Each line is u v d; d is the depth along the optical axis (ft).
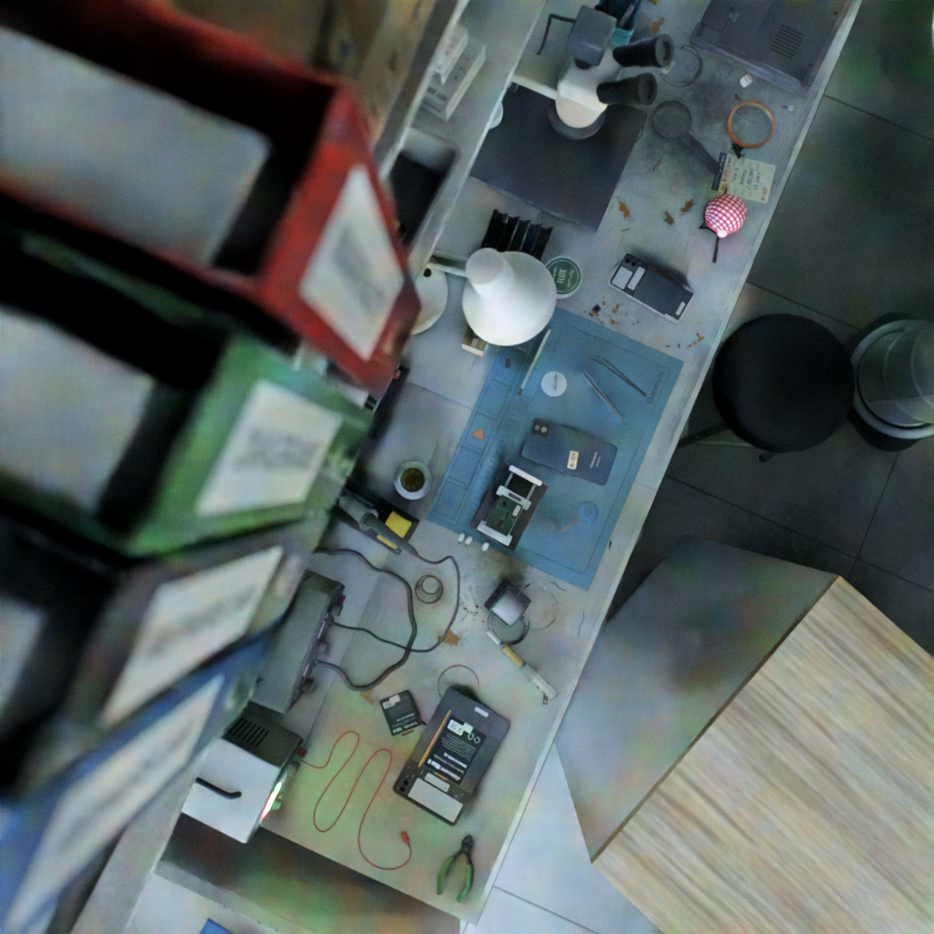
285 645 3.875
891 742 3.899
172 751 1.244
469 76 2.923
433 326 4.446
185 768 1.401
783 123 4.532
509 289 3.284
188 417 0.928
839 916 3.835
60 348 0.798
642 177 4.510
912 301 7.040
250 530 1.213
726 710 3.914
